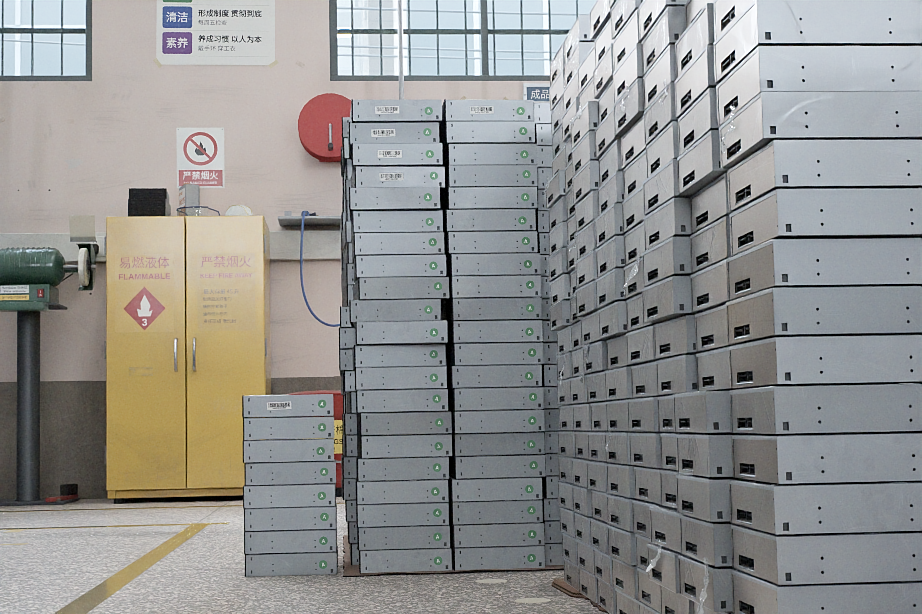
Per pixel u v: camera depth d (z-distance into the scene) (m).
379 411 2.599
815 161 1.203
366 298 2.611
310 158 6.006
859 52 1.222
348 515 2.741
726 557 1.334
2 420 5.807
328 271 5.972
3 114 5.916
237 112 5.997
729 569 1.332
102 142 5.940
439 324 2.606
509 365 2.626
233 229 5.445
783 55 1.217
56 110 5.936
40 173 5.908
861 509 1.188
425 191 2.632
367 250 2.626
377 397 2.601
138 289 5.396
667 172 1.537
